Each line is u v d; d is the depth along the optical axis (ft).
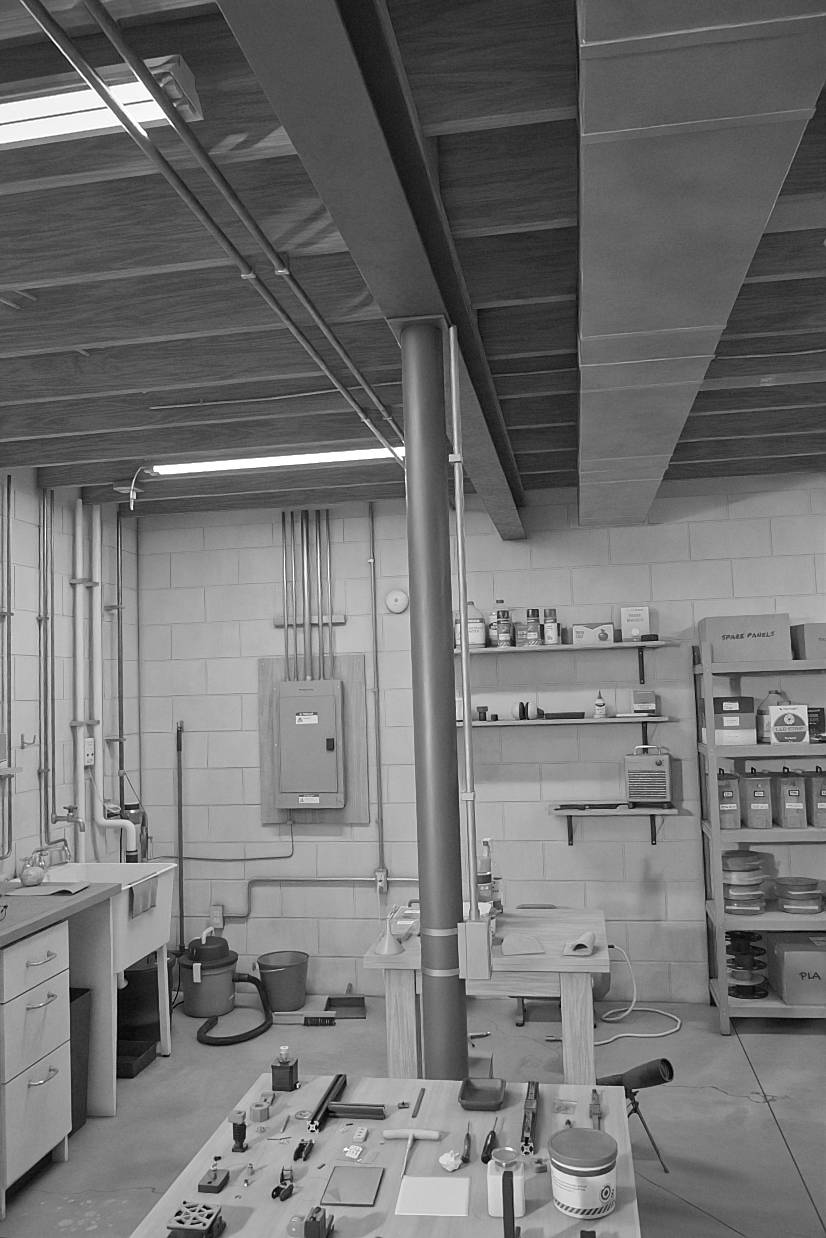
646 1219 9.302
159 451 12.804
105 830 16.168
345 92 3.990
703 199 5.081
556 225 6.728
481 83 5.421
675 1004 15.556
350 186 4.753
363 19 4.347
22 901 11.271
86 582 15.458
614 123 4.358
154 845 17.382
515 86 5.385
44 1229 9.430
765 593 15.842
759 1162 10.320
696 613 16.012
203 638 17.492
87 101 5.041
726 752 14.385
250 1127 5.351
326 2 3.451
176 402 11.371
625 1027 14.603
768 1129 11.078
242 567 17.457
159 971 14.004
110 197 7.265
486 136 6.779
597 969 8.649
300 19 3.536
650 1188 9.882
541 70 5.365
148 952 13.354
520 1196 4.343
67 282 7.378
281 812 16.951
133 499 15.705
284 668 17.124
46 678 14.333
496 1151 4.483
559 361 10.608
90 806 15.688
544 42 5.374
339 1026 15.082
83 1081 11.775
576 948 8.962
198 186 7.142
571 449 13.263
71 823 15.077
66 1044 10.896
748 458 14.129
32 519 14.370
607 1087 5.732
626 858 15.935
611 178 4.843
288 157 7.032
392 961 8.975
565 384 10.579
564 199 6.649
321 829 16.868
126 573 17.353
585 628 15.862
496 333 9.392
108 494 15.789
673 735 15.943
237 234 7.059
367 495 16.398
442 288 7.379
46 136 5.424
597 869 16.001
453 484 16.151
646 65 3.943
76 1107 11.598
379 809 16.630
